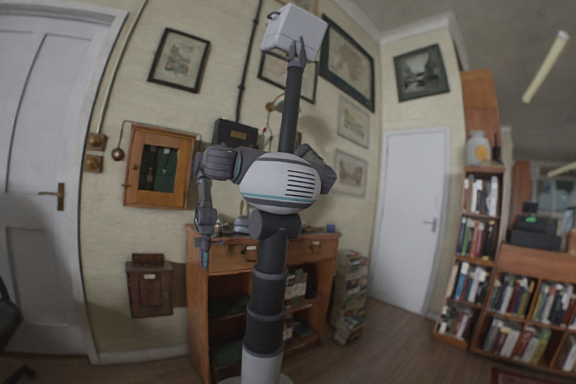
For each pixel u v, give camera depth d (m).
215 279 1.250
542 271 0.780
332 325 1.747
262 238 0.615
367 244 2.434
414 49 2.043
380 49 2.435
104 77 0.768
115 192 0.890
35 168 0.642
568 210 1.079
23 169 0.593
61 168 0.737
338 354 1.331
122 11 0.716
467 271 1.309
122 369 0.811
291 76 0.617
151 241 1.025
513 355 0.787
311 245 1.264
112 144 0.856
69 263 0.731
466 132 1.647
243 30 1.230
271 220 0.612
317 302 1.367
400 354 1.274
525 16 0.938
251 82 1.326
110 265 0.879
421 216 2.030
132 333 0.935
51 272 0.708
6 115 0.470
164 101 1.000
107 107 0.810
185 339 1.151
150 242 1.022
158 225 1.048
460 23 1.592
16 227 0.568
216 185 1.250
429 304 1.819
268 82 1.399
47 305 0.668
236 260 0.960
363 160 2.200
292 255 1.177
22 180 0.593
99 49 0.756
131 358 0.899
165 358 1.037
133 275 0.859
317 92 1.722
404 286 2.083
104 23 0.714
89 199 0.803
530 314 0.782
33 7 0.364
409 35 2.060
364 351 1.356
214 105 1.188
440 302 1.730
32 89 0.556
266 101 1.415
